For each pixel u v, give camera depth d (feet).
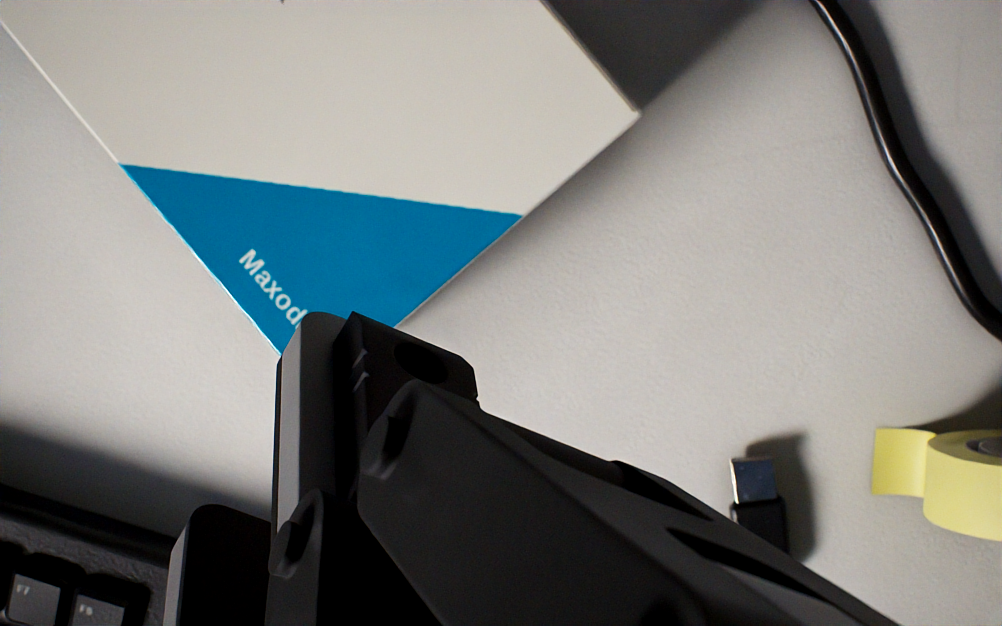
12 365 1.294
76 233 1.277
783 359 1.256
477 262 1.261
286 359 0.512
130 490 1.301
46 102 1.266
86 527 1.242
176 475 1.297
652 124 1.240
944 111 1.224
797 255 1.245
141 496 1.301
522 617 0.256
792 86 1.230
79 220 1.276
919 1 1.215
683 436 1.268
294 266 1.037
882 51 1.222
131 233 1.275
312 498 0.405
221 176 1.033
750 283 1.250
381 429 0.356
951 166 1.229
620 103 1.012
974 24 1.215
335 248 1.034
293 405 0.478
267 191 1.032
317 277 1.037
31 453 1.302
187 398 1.288
